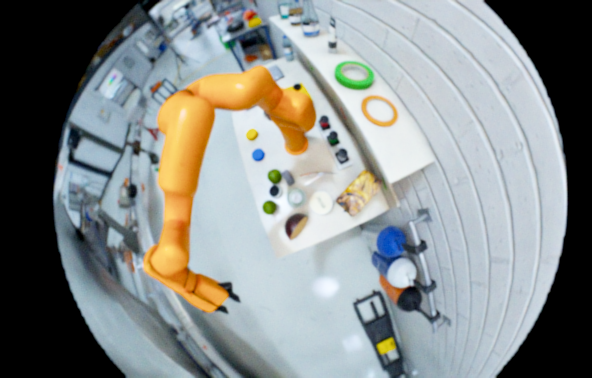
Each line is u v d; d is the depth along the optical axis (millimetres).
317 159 794
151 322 684
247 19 1156
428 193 422
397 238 580
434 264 475
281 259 1604
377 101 371
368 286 1490
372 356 1300
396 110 357
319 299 1508
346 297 1490
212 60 2294
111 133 1624
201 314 1541
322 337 1421
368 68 366
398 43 233
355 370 1268
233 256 1643
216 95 244
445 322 372
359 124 364
